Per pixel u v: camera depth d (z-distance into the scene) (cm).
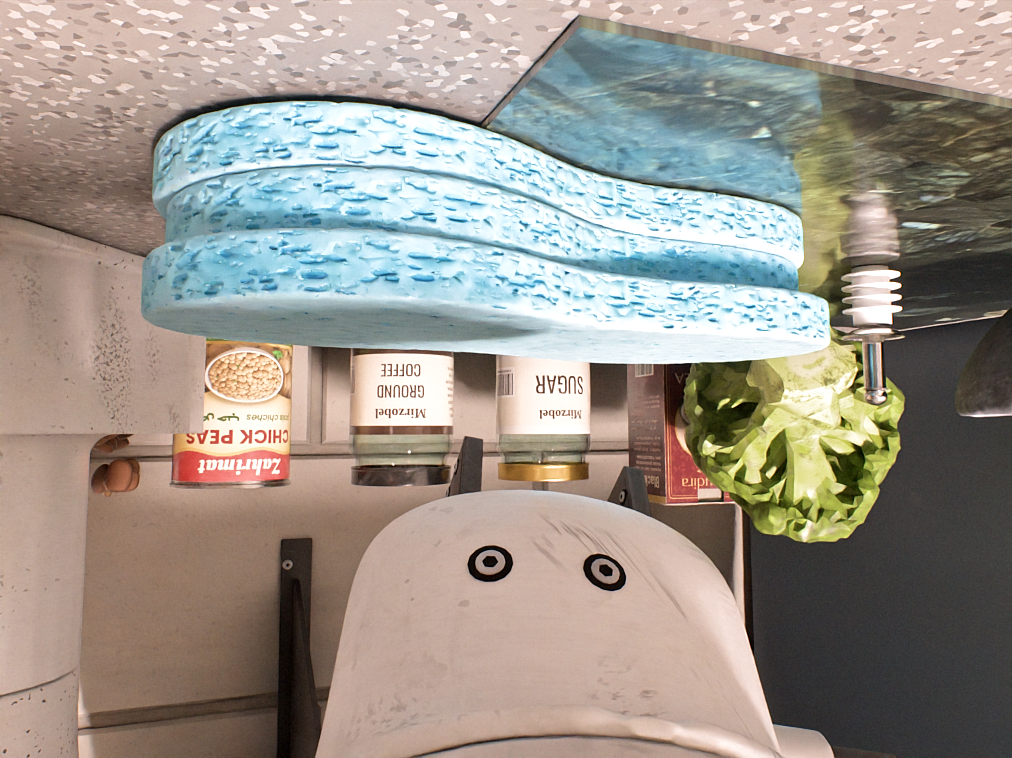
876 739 63.9
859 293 35.4
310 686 54.1
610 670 11.6
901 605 62.0
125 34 15.1
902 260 34.5
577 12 14.4
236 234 16.7
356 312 18.5
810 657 71.0
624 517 14.5
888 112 18.4
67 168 22.8
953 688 57.5
